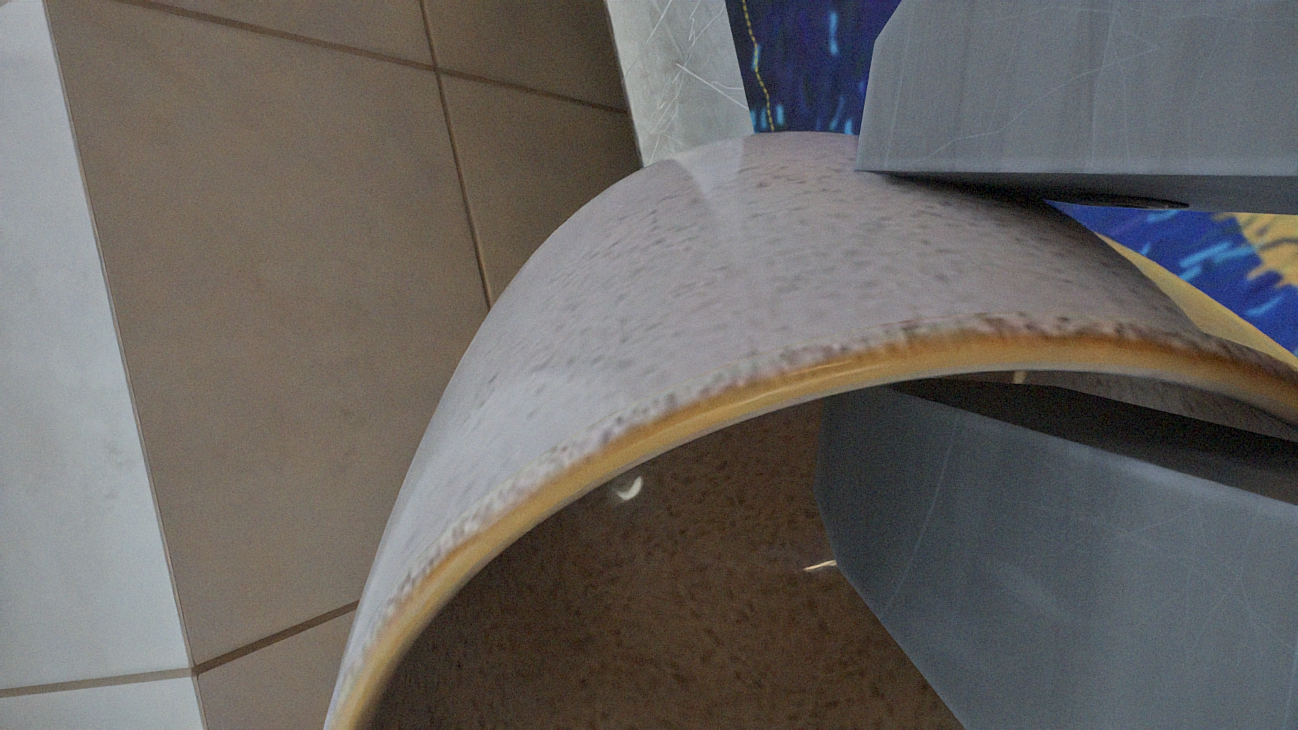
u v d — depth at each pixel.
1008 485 0.076
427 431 0.100
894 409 0.087
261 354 0.402
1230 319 0.079
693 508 0.153
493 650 0.127
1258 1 0.061
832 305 0.072
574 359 0.080
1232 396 0.072
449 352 0.496
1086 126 0.071
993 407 0.084
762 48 0.428
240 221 0.405
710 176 0.102
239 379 0.391
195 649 0.354
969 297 0.071
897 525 0.086
